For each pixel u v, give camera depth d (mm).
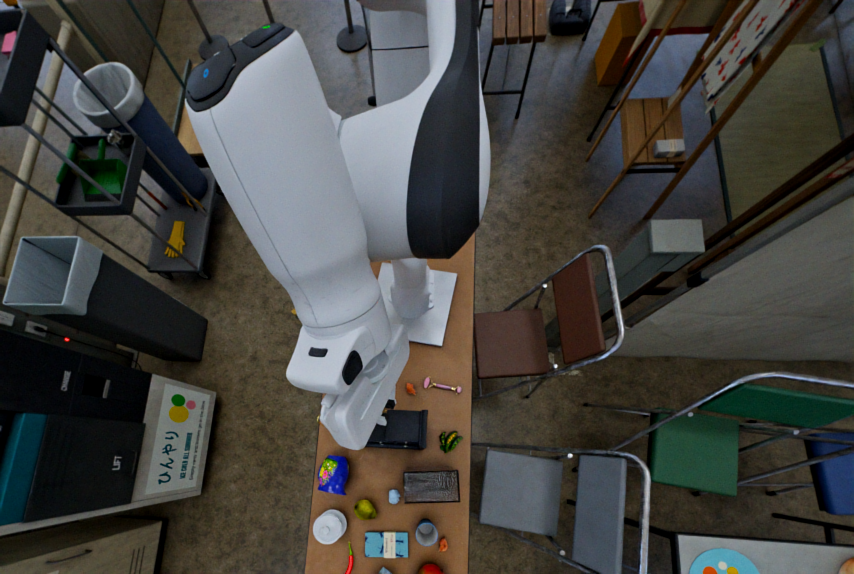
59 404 877
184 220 1652
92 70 1242
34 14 1663
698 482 963
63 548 1071
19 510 799
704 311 1000
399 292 744
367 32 1136
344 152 165
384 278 871
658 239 782
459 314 849
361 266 175
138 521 1451
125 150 1228
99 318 1130
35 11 1651
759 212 791
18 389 786
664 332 1176
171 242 1624
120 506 1074
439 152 145
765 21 925
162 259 1623
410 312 816
